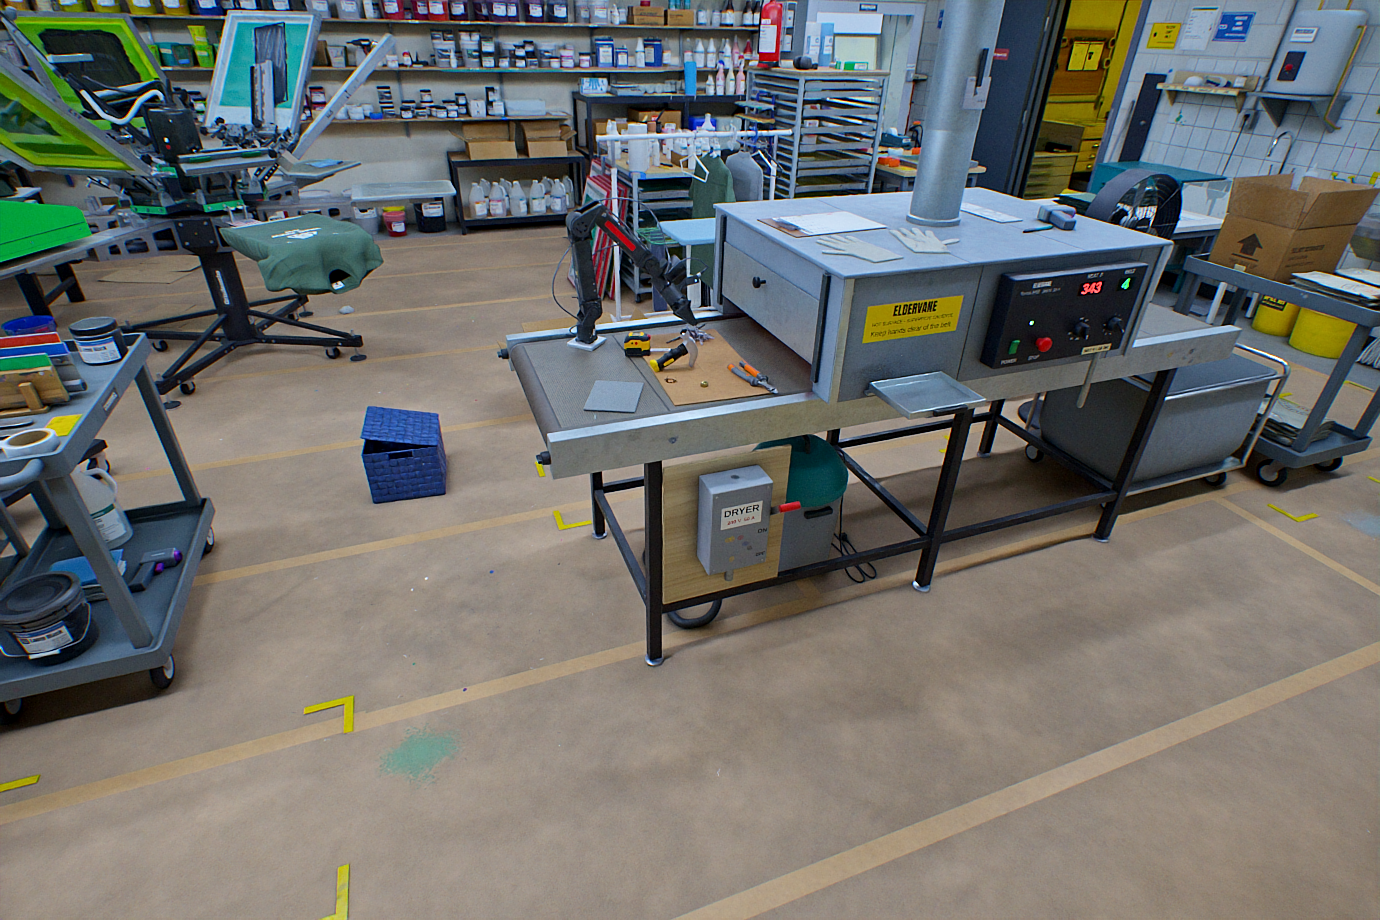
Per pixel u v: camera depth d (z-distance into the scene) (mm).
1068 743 2043
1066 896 1681
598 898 1657
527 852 1745
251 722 2051
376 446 3160
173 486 3067
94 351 2152
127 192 3462
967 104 2004
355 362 4204
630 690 2175
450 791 1879
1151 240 2090
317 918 1609
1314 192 3220
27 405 1909
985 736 2058
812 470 2348
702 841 1777
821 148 5011
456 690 2162
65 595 1955
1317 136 4711
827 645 2350
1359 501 3143
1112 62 8342
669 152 5234
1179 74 5449
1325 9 4562
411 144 6738
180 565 2366
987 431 3346
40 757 1942
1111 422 2905
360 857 1727
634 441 1819
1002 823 1833
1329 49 4329
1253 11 4936
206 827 1784
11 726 2024
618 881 1691
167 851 1731
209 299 5087
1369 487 3243
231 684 2166
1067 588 2614
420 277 5612
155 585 2281
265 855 1727
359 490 3068
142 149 3866
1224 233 3222
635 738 2030
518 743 2008
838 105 5359
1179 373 3317
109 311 4845
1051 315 1983
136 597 2233
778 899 1662
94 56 3961
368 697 2134
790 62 4964
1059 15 6449
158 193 3487
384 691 2154
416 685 2176
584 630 2387
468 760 1959
